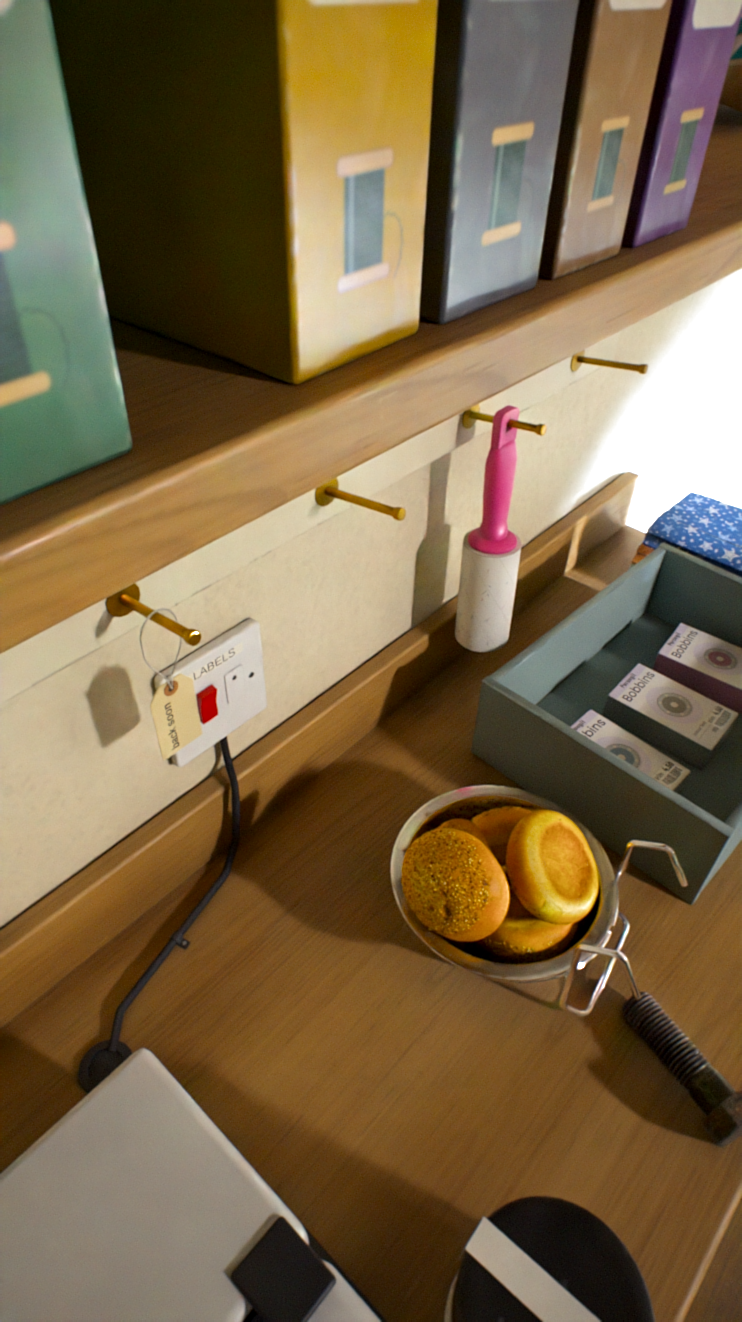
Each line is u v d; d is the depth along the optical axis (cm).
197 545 17.3
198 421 17.6
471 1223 44.4
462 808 61.0
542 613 86.4
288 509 49.8
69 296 13.8
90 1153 35.1
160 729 45.5
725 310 97.2
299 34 14.6
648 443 98.4
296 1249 32.4
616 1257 35.2
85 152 19.5
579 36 21.4
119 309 21.9
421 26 16.8
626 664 79.1
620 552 95.5
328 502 52.3
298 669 62.8
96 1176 34.4
